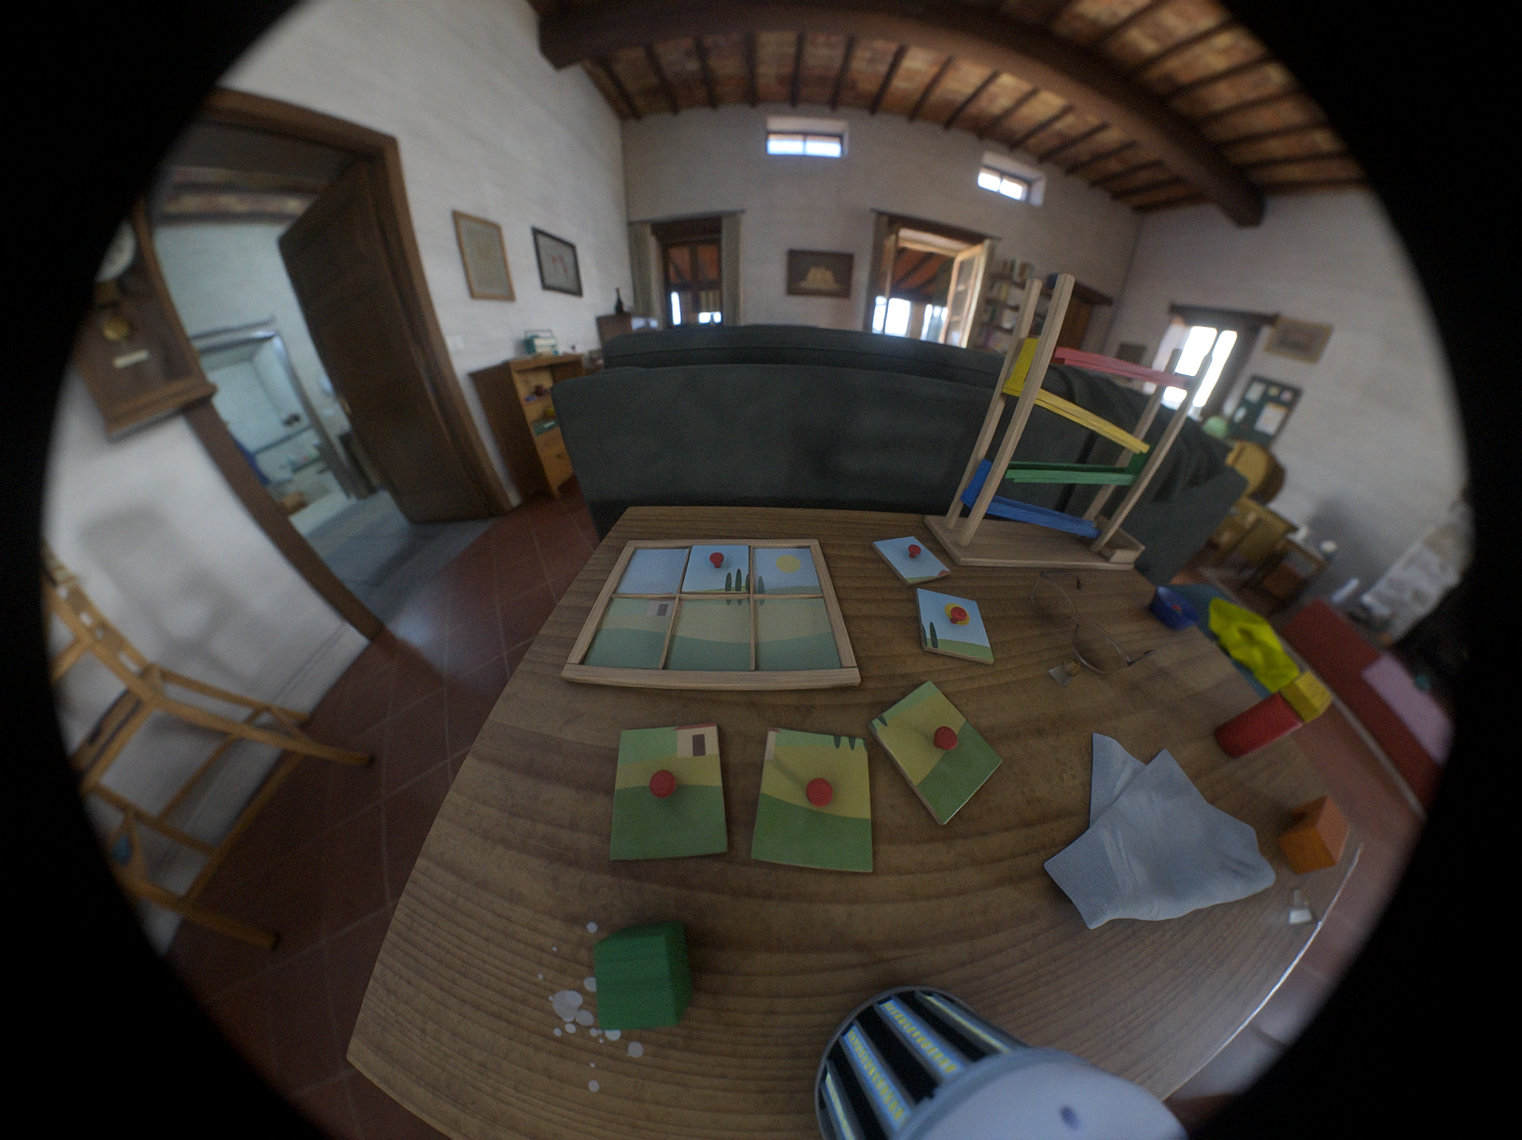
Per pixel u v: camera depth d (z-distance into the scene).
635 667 0.244
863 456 0.498
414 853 0.365
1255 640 0.284
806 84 1.374
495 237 1.101
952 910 0.107
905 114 1.569
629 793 0.163
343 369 0.890
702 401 0.450
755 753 0.194
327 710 0.553
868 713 0.216
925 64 0.920
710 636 0.273
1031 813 0.140
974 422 0.436
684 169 2.153
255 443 1.772
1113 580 0.331
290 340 1.056
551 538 1.432
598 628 0.277
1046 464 0.323
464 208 0.841
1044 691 0.213
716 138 1.924
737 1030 0.069
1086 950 0.066
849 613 0.302
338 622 0.690
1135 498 0.293
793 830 0.148
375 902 0.250
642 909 0.115
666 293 3.318
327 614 0.647
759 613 0.296
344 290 0.644
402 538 1.477
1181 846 0.081
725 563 0.348
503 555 1.313
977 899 0.108
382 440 1.211
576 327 2.143
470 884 0.104
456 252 0.917
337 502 2.279
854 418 0.456
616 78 1.132
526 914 0.101
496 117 0.688
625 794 0.162
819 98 1.543
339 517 1.879
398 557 1.301
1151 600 0.277
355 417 1.080
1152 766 0.134
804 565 0.357
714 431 0.483
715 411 0.461
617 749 0.192
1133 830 0.106
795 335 0.450
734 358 0.472
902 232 2.540
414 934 0.070
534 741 0.188
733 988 0.086
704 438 0.492
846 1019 0.069
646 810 0.155
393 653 0.793
